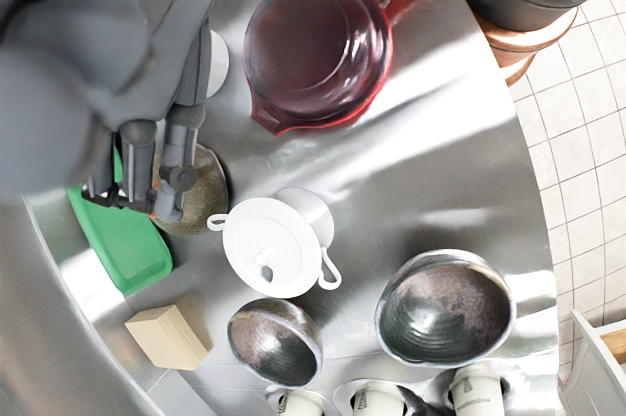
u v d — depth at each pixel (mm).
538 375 263
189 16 69
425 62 198
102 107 66
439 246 250
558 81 779
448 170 224
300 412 383
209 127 279
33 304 324
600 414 641
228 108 265
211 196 269
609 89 701
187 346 411
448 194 231
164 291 418
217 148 285
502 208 219
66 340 361
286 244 211
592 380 769
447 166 223
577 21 656
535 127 874
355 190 256
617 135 746
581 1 262
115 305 464
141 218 367
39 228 359
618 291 929
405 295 251
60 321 365
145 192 101
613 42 619
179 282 393
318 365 262
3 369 217
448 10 177
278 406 440
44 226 369
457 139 212
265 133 263
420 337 249
